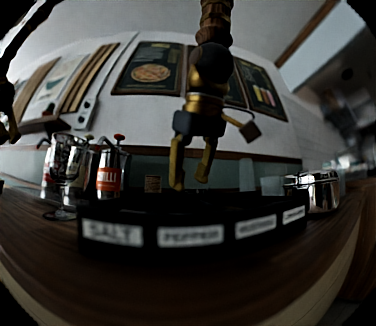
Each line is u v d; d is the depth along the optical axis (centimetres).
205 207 16.5
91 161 35.0
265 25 65.6
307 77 73.7
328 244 5.5
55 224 9.2
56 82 50.2
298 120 88.3
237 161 61.5
